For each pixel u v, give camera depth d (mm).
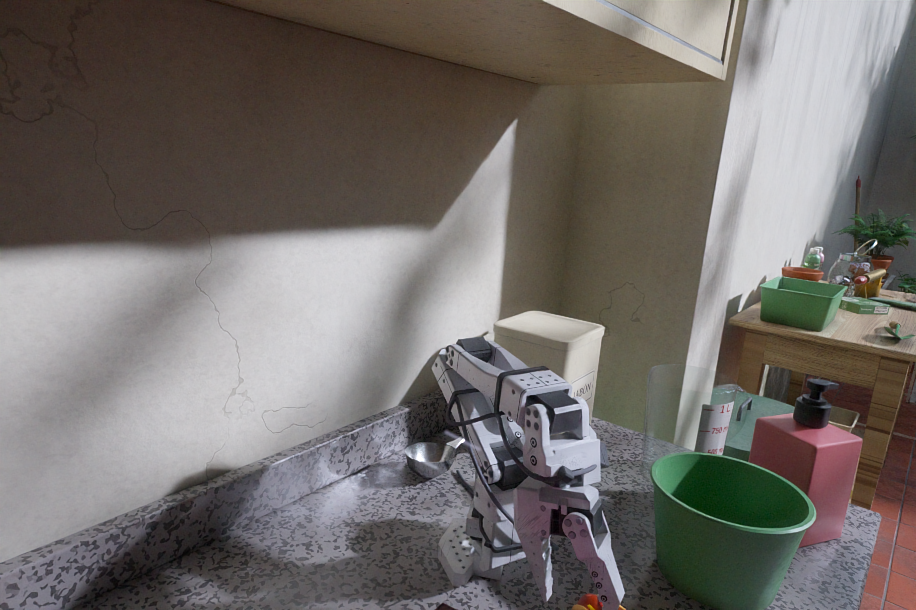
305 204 682
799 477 693
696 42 736
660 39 647
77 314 524
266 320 672
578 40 611
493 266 996
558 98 1049
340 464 776
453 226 895
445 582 610
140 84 527
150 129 540
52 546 537
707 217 1014
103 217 525
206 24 561
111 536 563
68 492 548
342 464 779
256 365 674
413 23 582
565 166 1114
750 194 2140
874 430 1984
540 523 512
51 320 510
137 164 537
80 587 551
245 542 651
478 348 615
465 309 959
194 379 619
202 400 631
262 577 601
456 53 736
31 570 517
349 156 718
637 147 1068
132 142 531
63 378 526
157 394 593
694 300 1047
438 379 634
